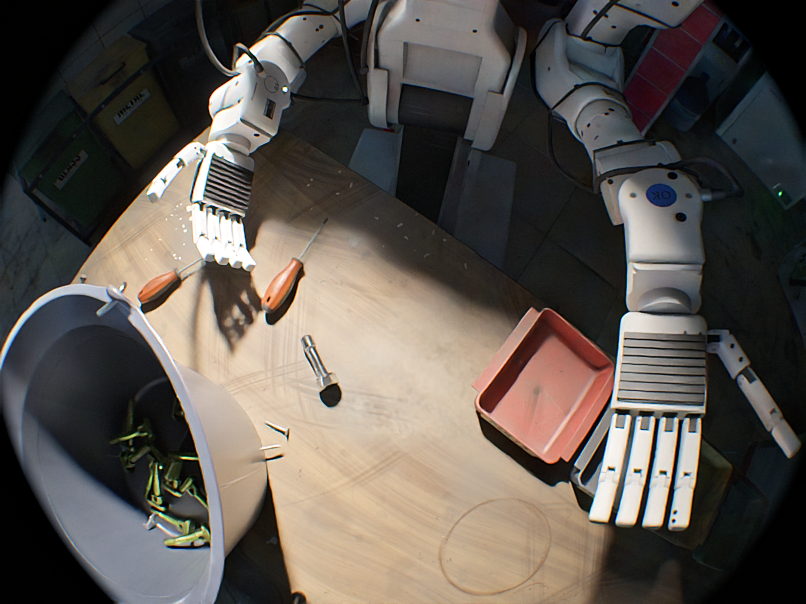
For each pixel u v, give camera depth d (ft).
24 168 2.546
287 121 5.325
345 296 1.540
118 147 4.039
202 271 1.534
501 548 1.249
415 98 1.802
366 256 1.601
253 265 1.379
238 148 1.404
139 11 3.337
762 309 4.909
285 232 1.615
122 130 3.887
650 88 4.773
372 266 1.588
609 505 0.654
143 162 4.683
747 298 4.944
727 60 4.928
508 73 1.493
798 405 4.324
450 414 1.419
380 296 1.550
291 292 1.531
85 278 1.462
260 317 1.489
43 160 2.819
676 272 0.777
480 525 1.281
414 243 1.633
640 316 0.880
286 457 1.322
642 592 1.149
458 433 1.397
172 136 4.918
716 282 4.969
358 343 1.484
